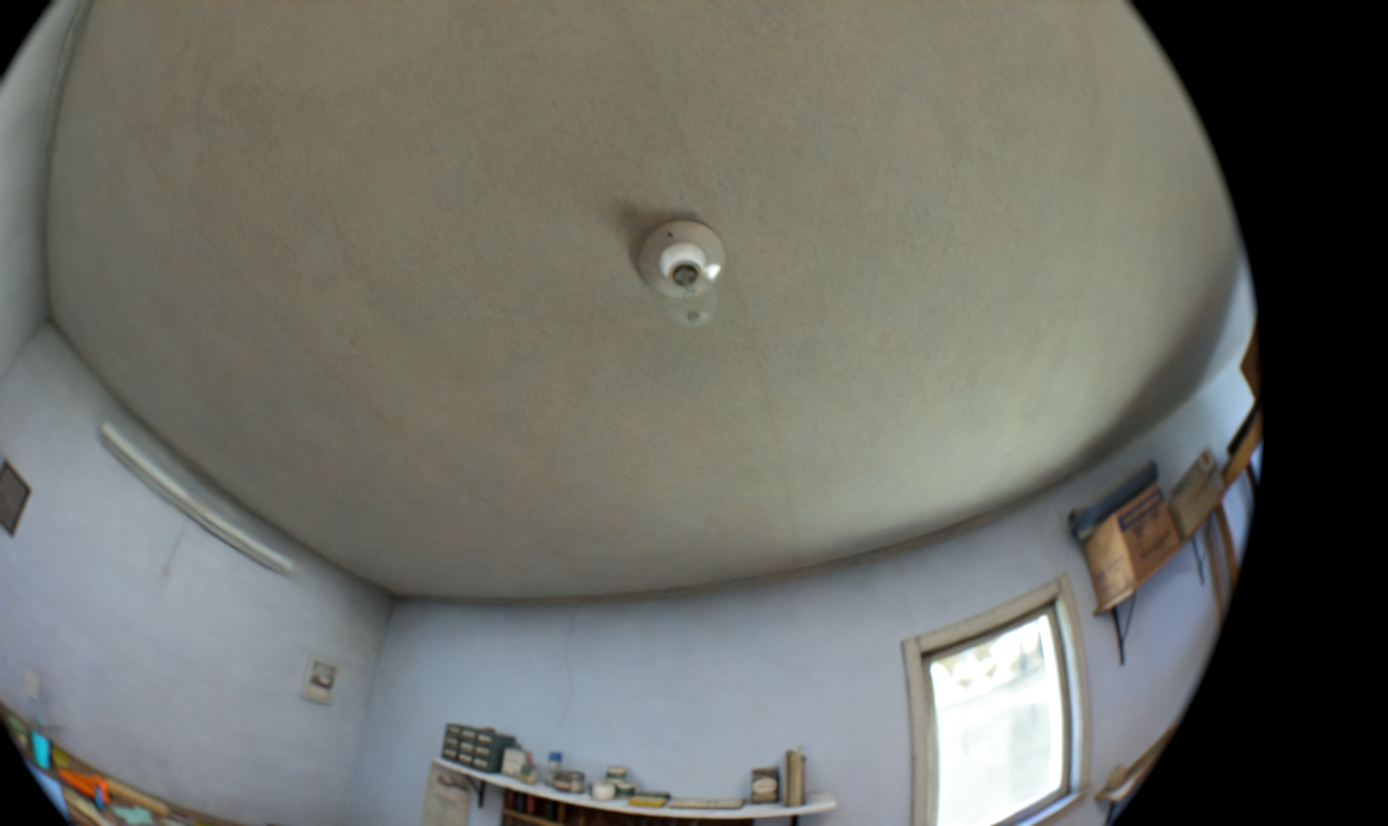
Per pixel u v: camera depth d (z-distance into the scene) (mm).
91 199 349
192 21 193
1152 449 498
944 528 1054
